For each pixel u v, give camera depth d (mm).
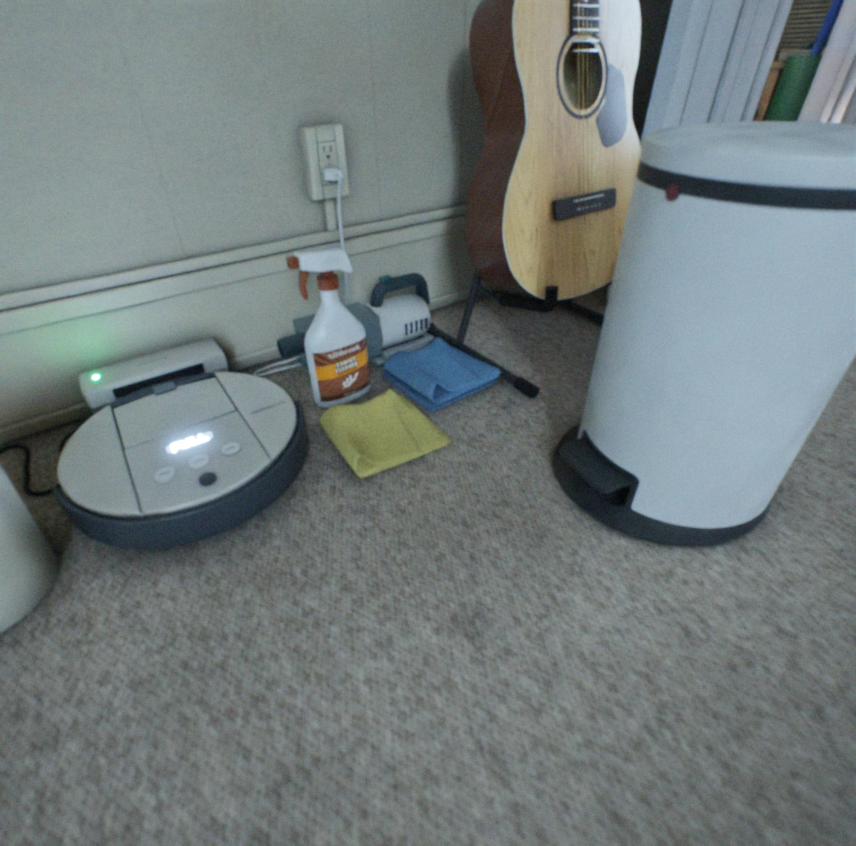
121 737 435
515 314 1145
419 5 835
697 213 432
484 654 492
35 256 701
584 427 678
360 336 807
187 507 569
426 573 571
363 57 824
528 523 630
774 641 498
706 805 390
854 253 398
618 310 554
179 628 519
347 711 450
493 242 784
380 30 819
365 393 873
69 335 761
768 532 612
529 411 830
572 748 423
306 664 486
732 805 390
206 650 499
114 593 554
